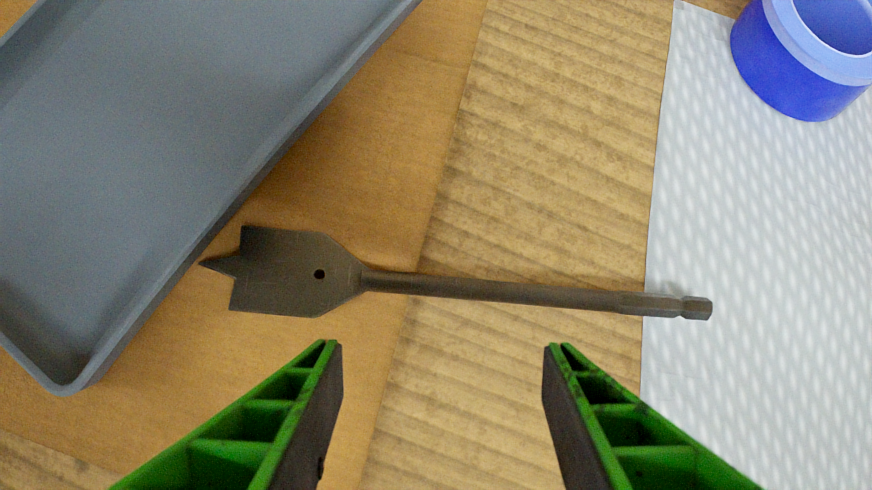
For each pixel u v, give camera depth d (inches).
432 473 7.39
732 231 8.40
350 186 8.04
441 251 8.09
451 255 8.09
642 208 8.45
